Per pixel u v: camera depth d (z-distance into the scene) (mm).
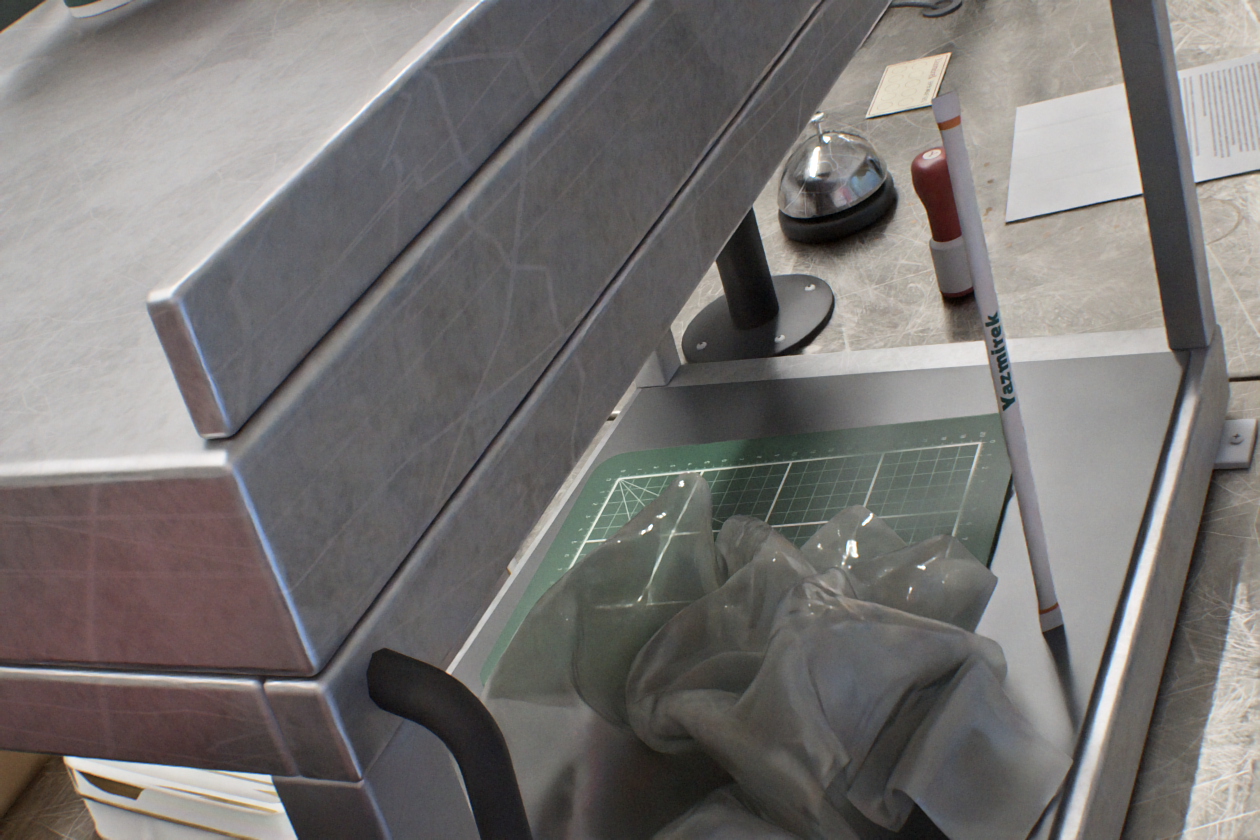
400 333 291
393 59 399
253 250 264
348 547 278
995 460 822
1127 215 1082
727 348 1108
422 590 294
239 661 277
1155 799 687
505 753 281
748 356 1092
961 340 1029
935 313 1065
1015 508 792
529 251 326
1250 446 843
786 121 425
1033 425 841
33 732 316
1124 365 855
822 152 1192
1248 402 880
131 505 270
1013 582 749
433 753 298
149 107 446
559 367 334
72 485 274
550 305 331
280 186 272
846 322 1094
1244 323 939
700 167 388
